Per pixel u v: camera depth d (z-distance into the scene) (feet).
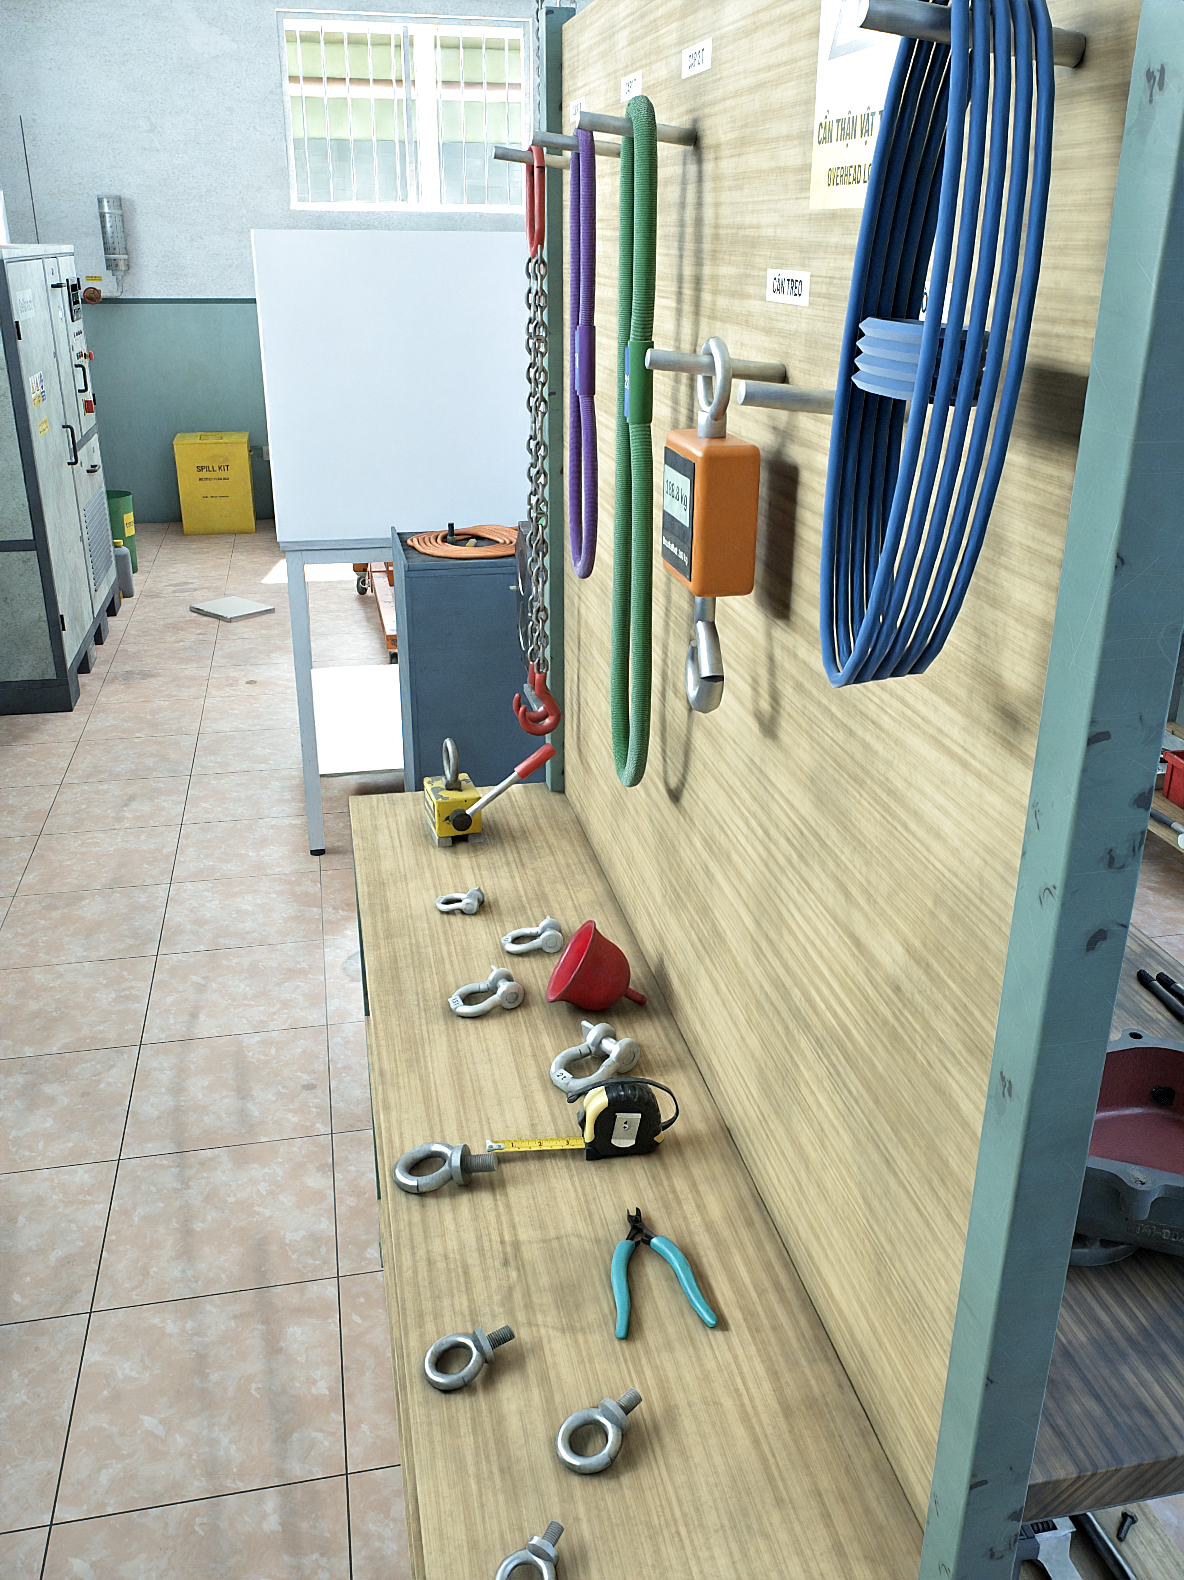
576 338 4.587
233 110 24.156
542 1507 2.919
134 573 22.631
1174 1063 4.049
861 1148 3.069
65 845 12.644
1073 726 1.932
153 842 12.724
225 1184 8.174
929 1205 2.723
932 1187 2.702
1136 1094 4.114
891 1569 2.791
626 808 5.280
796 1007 3.444
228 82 23.974
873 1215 3.027
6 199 23.933
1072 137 1.951
